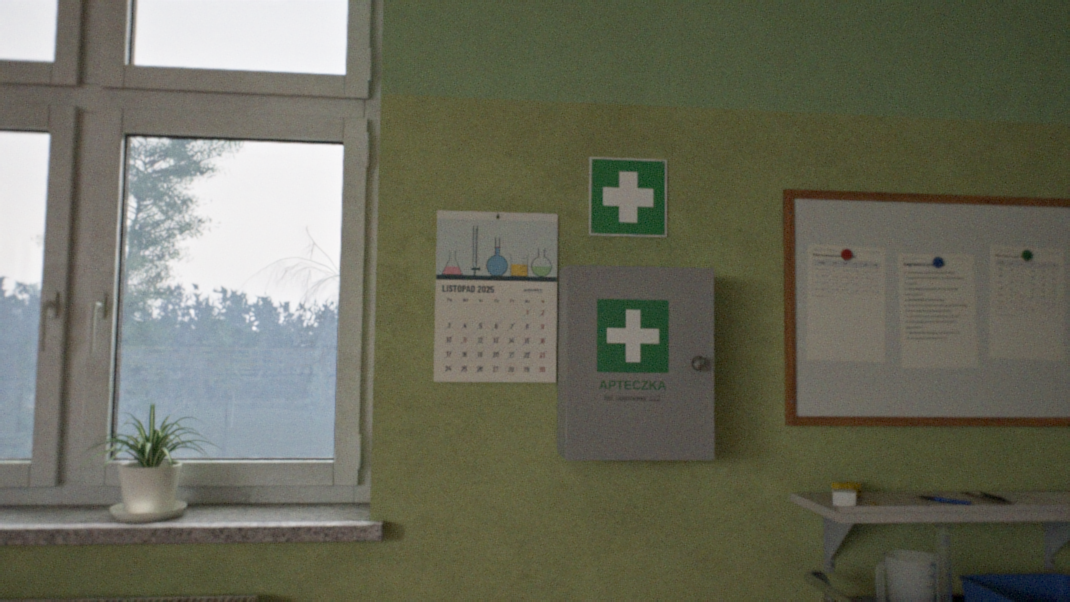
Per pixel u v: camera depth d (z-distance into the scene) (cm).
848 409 214.8
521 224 209.8
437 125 209.9
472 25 212.7
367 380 225.3
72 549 193.9
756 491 212.2
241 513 207.5
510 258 208.9
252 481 218.2
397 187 207.8
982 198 222.2
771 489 212.6
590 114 214.4
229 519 200.3
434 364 204.9
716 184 216.7
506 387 207.2
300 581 198.8
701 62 218.6
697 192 216.0
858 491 204.2
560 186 212.2
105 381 216.0
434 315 206.6
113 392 218.7
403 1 211.2
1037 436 221.4
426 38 211.2
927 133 224.0
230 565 197.4
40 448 213.2
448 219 207.9
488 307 207.4
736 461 212.2
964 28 227.3
